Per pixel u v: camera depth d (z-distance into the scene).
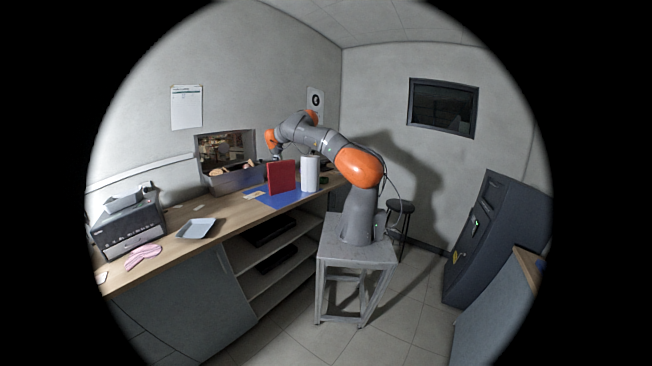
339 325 1.047
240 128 1.041
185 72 0.554
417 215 1.805
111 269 0.275
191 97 0.666
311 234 1.499
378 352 0.819
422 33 0.807
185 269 0.484
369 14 0.742
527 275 0.324
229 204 0.846
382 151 1.818
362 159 0.601
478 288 0.852
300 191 1.051
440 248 1.712
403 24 0.768
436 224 1.674
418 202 1.747
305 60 1.208
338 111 1.920
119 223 0.332
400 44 1.101
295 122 0.696
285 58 1.045
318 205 1.311
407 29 0.825
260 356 0.774
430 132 1.384
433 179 1.545
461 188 1.359
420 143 1.501
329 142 0.678
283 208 0.832
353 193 0.772
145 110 0.472
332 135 0.677
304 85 1.341
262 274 1.080
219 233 0.595
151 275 0.350
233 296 0.724
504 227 0.651
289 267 1.170
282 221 1.260
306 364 0.759
